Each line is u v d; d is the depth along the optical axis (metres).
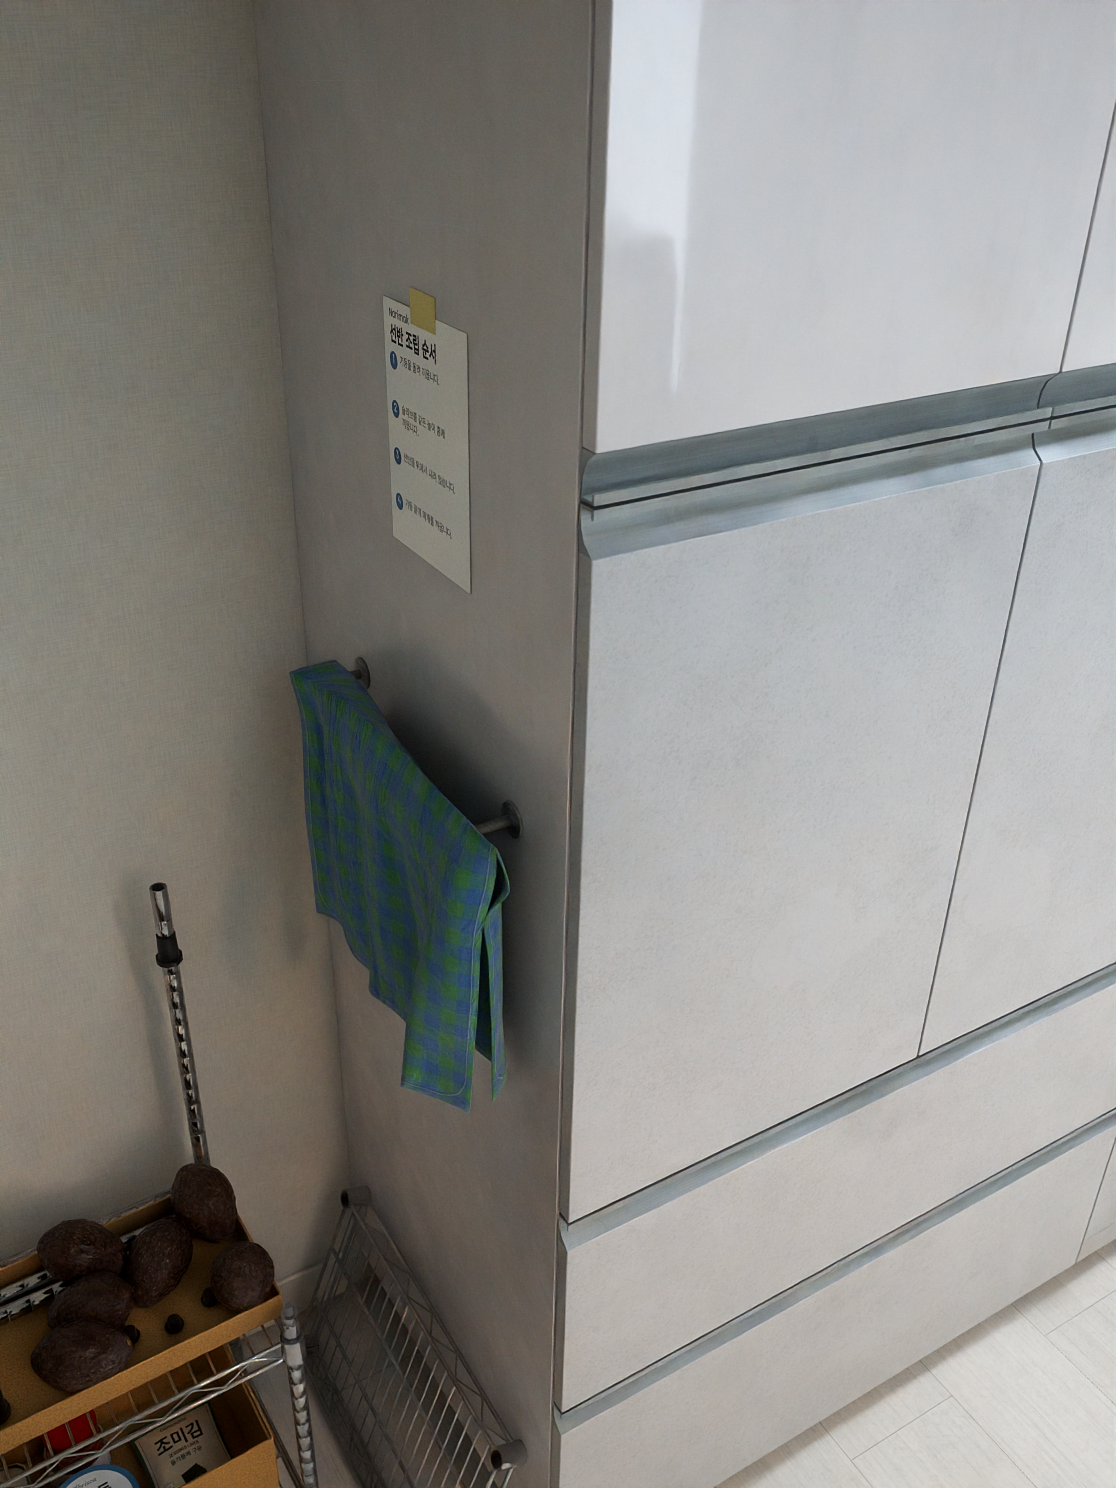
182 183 1.226
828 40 0.839
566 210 0.843
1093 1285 2.072
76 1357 1.364
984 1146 1.651
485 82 0.888
